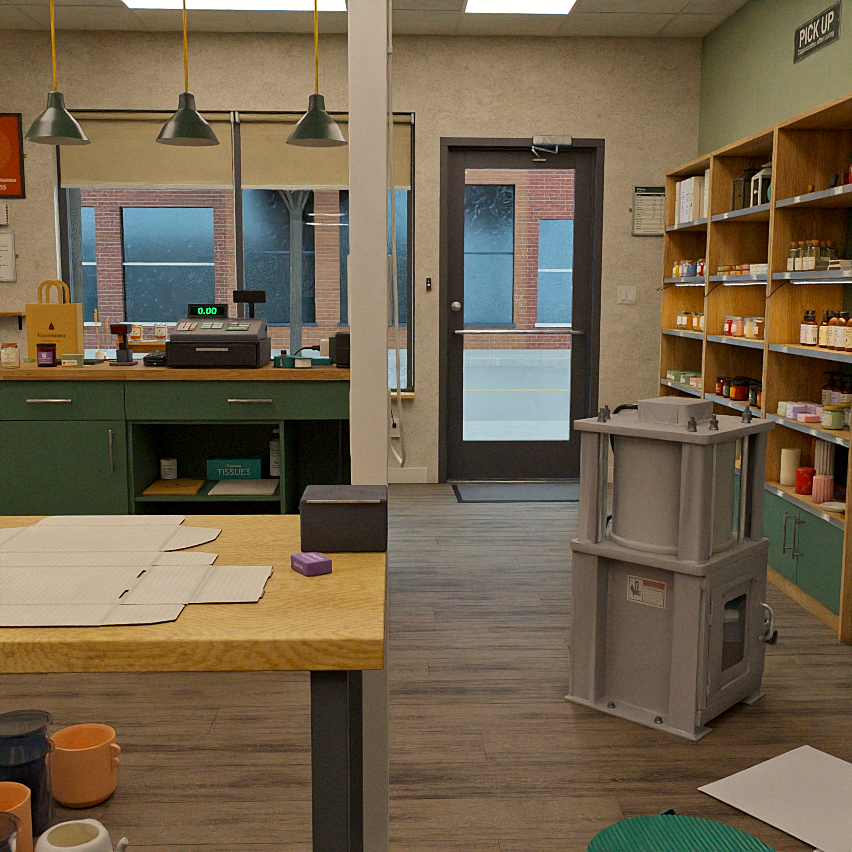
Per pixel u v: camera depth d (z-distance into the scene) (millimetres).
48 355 3956
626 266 6402
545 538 5082
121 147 6255
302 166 6308
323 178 6322
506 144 6278
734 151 4838
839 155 4184
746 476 2957
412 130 6324
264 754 2708
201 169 6289
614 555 2905
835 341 3804
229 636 1070
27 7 5609
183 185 6290
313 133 3950
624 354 6475
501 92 6236
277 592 1227
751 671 3029
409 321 6479
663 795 2496
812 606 3898
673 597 2879
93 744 2535
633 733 2844
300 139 4138
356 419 1644
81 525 1560
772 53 5083
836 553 3633
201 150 6274
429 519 5496
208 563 1344
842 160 4187
